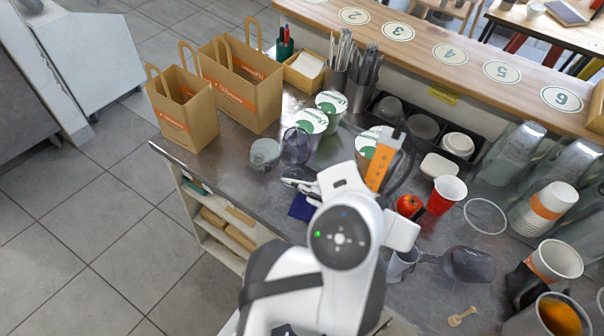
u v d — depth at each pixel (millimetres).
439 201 916
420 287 855
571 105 1009
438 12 3042
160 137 1081
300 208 958
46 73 1796
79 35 1891
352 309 402
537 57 2994
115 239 1819
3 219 1851
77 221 1866
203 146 1059
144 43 2786
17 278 1683
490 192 1029
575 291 877
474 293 856
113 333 1567
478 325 814
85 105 2119
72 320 1590
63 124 2005
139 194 1984
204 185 1027
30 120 1870
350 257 374
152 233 1849
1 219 1850
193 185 1257
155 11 3054
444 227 957
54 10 1799
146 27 2910
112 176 2042
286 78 1261
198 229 1614
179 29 2928
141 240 1823
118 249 1789
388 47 1129
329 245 381
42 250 1767
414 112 1176
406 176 531
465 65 1095
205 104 971
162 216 1910
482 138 1095
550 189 854
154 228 1866
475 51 1141
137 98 2427
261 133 1117
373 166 539
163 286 1694
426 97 1183
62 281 1685
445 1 2300
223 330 936
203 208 1487
